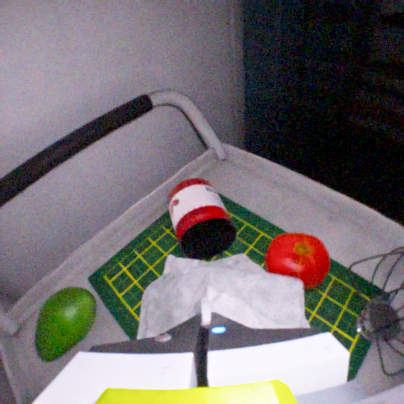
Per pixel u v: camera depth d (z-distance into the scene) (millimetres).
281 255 193
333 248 248
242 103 553
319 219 278
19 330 219
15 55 191
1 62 183
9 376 162
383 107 1279
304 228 273
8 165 246
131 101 299
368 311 167
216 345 63
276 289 163
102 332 216
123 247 285
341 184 1396
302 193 312
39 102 241
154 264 263
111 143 356
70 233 375
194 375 55
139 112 308
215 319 98
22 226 298
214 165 379
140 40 296
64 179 322
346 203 268
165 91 325
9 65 192
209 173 367
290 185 323
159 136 427
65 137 254
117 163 385
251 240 269
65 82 253
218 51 419
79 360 54
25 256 321
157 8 282
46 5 183
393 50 1216
